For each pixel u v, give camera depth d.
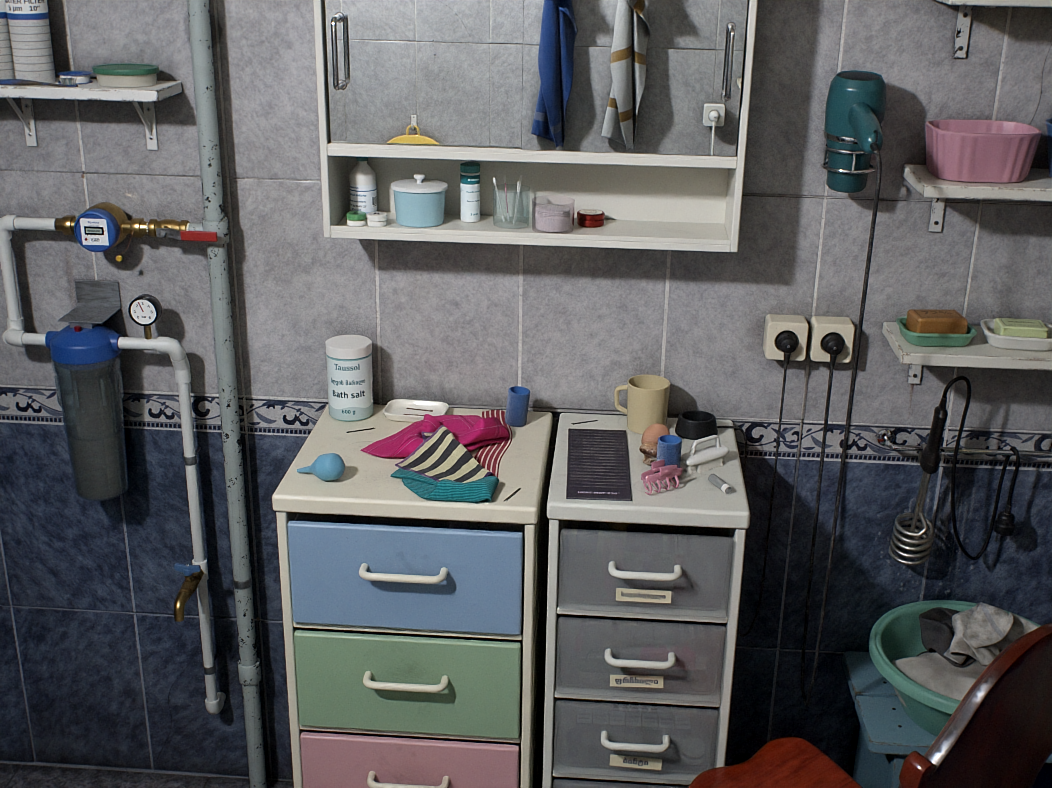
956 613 2.247
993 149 1.876
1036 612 2.322
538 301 2.175
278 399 2.281
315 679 2.018
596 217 2.040
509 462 2.029
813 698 2.427
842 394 2.194
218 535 2.395
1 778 2.587
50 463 2.366
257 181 2.135
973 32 1.959
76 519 2.406
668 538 2.133
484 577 1.925
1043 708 1.515
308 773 2.088
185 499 2.372
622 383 2.219
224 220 2.104
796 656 2.396
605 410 2.241
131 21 2.052
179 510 2.382
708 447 2.033
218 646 2.488
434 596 1.944
